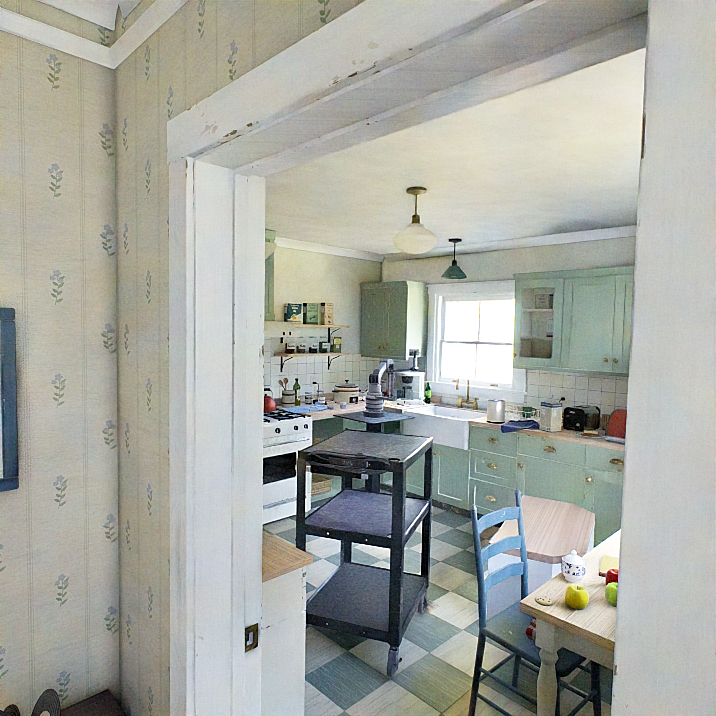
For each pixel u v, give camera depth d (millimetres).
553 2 539
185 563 1128
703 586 438
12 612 1294
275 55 844
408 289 5400
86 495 1399
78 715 1321
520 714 2305
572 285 4171
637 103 1924
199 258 1099
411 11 641
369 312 5813
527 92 1853
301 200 3510
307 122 869
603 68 1674
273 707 1776
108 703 1365
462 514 4749
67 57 1307
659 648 463
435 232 4572
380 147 2448
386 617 2705
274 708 1779
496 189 3137
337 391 5281
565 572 1961
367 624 2638
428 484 3131
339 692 2420
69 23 1306
